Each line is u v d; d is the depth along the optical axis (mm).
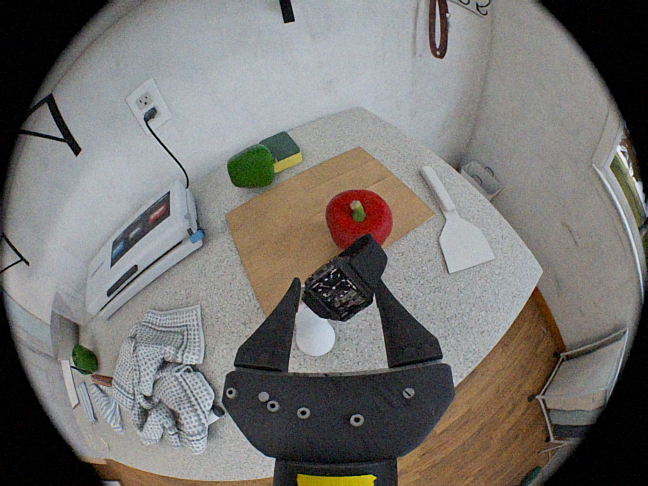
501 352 849
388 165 380
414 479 550
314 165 402
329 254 304
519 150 697
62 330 185
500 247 272
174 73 234
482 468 422
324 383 90
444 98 640
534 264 243
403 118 648
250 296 292
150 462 123
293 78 385
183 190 350
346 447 60
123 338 270
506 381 743
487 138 865
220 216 373
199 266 327
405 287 270
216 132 398
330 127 466
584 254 449
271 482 630
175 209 297
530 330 845
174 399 184
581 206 413
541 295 856
